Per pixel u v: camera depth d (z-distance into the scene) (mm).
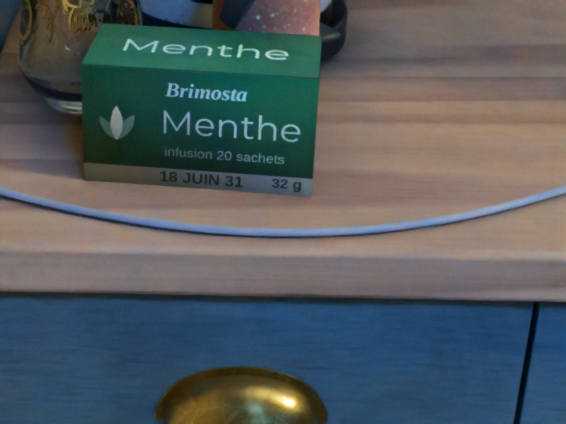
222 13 737
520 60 883
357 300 686
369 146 760
